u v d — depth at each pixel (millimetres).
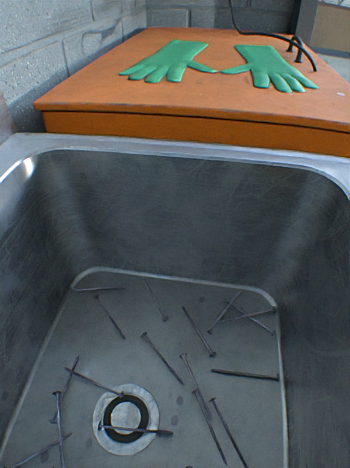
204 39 739
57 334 428
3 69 364
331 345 274
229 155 338
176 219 411
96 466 307
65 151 359
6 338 330
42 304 407
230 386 376
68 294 479
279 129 366
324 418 256
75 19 525
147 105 369
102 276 508
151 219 418
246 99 385
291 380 356
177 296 478
